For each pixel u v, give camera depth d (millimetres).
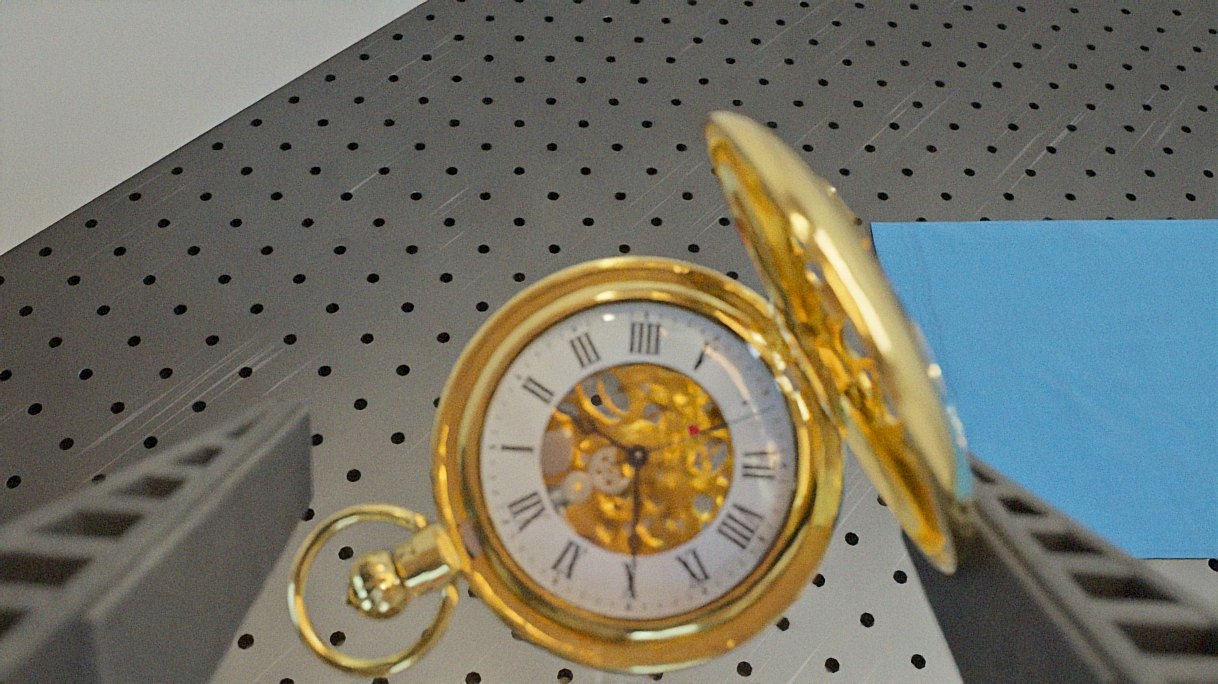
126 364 471
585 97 589
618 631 118
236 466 100
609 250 527
